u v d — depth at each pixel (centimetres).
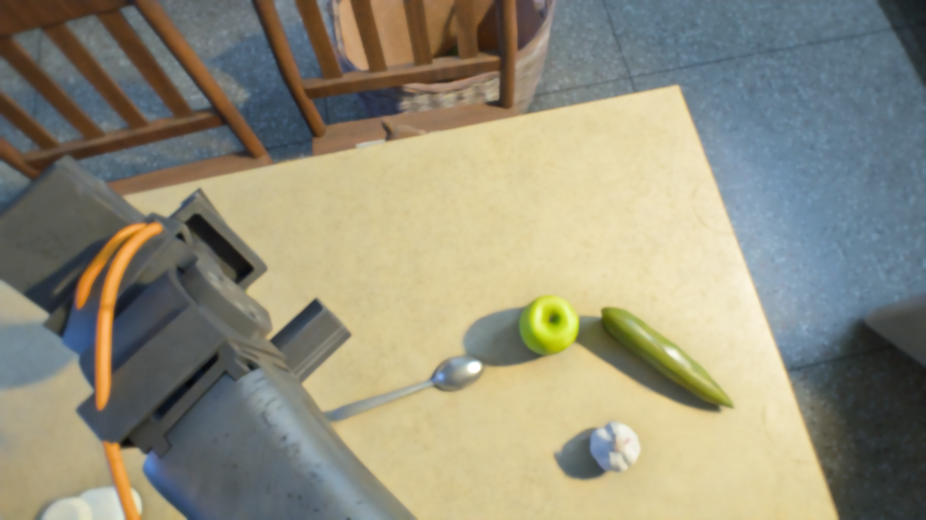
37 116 164.5
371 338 64.3
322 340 36.4
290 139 158.5
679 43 163.9
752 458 58.7
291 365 35.8
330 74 94.7
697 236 66.6
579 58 163.4
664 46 163.7
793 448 58.8
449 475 59.3
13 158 91.7
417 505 58.5
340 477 19.5
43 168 96.3
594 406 61.0
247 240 68.6
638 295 64.7
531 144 71.3
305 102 98.4
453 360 62.2
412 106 126.0
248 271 40.8
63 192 24.7
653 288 64.9
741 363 61.8
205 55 168.9
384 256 67.3
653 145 70.6
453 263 66.7
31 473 60.8
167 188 71.3
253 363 21.7
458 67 96.4
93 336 24.0
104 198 26.6
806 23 164.6
